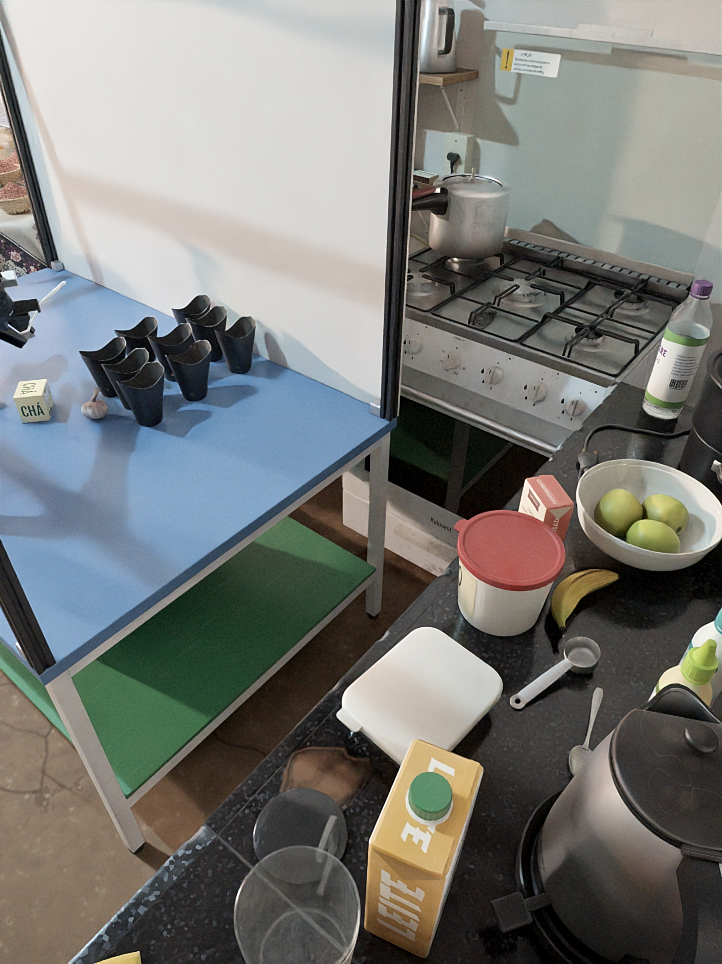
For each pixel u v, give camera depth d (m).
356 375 1.587
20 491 1.342
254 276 1.642
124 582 1.160
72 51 1.655
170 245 1.793
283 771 0.702
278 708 1.764
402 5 1.057
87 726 1.162
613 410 1.247
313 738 0.732
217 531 1.263
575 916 0.540
